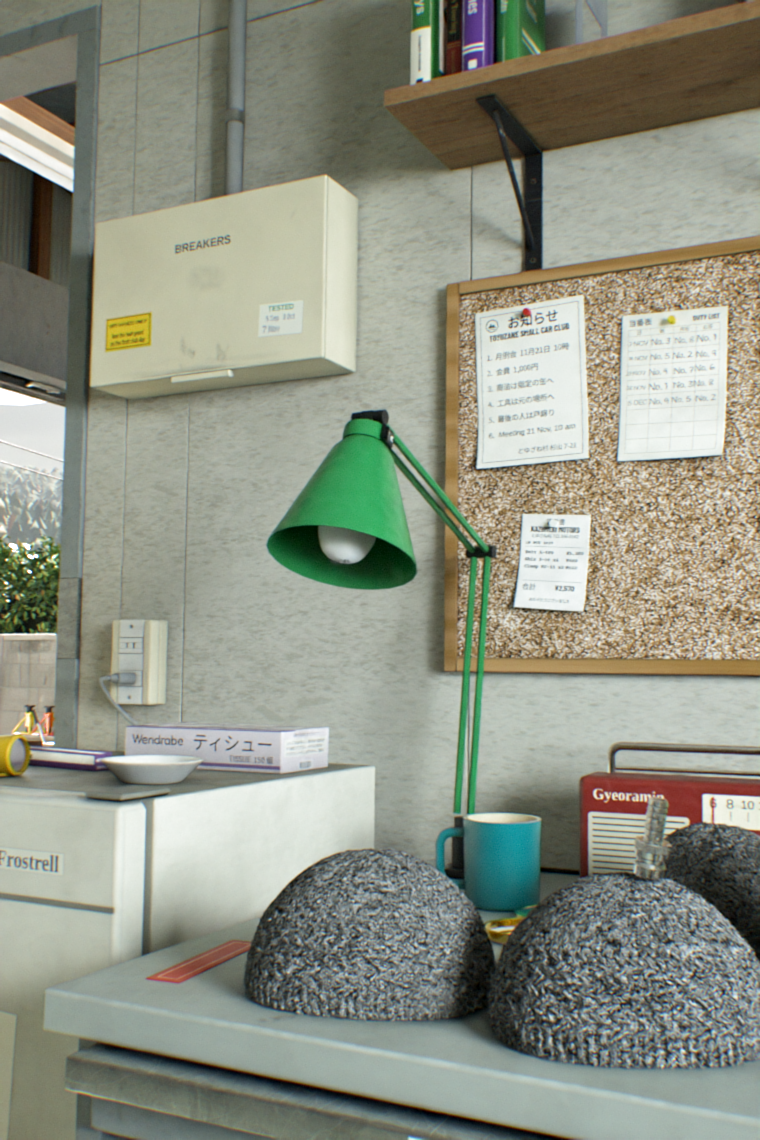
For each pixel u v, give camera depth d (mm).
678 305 1395
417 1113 732
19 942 1087
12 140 3764
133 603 1760
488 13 1380
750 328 1353
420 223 1582
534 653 1444
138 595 1757
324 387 1633
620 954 733
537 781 1443
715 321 1371
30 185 5837
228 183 1691
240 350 1586
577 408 1443
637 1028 717
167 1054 819
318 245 1540
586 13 1494
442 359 1550
